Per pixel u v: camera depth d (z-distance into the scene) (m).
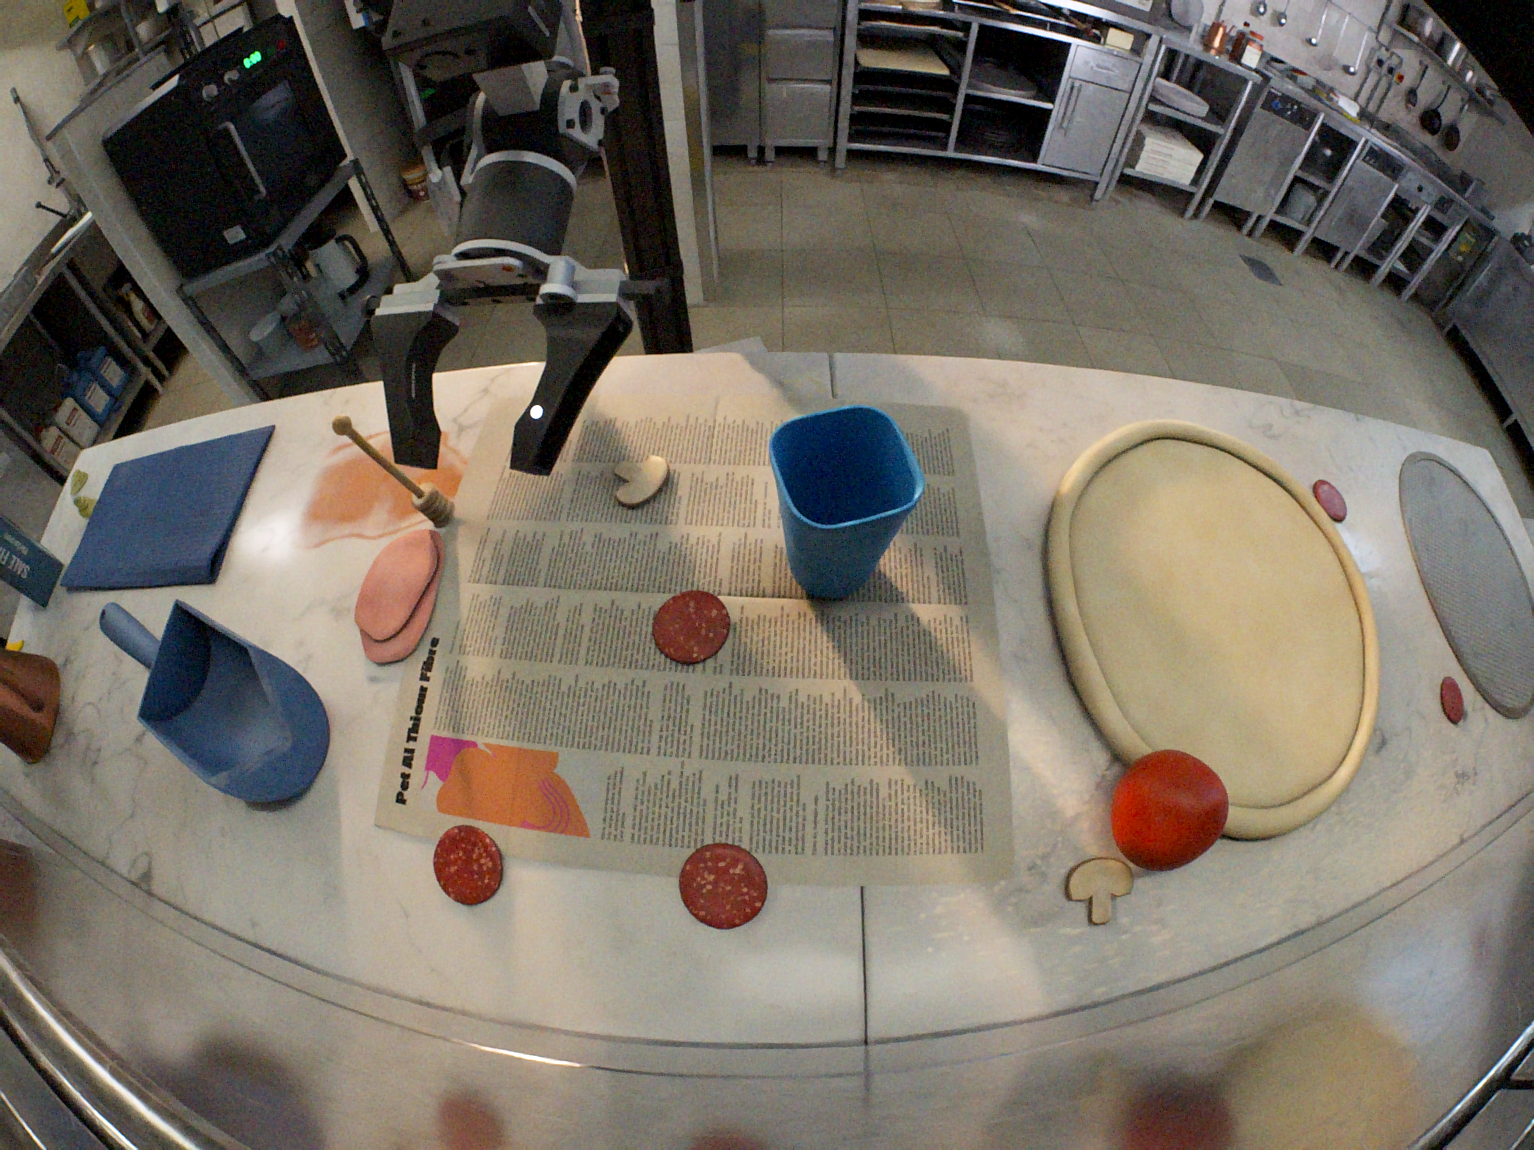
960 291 1.811
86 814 0.227
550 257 0.245
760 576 0.346
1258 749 0.293
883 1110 0.145
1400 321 2.188
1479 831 0.249
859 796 0.290
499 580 0.340
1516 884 0.116
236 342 1.334
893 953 0.254
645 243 0.566
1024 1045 0.188
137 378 1.493
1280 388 1.723
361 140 1.720
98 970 0.082
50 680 0.258
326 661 0.310
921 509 0.370
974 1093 0.150
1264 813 0.268
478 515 0.361
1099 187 2.096
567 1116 0.130
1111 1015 0.200
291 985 0.173
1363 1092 0.065
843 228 1.965
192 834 0.244
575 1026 0.230
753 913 0.259
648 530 0.358
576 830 0.276
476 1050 0.170
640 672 0.317
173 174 0.729
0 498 0.779
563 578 0.342
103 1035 0.052
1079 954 0.250
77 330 1.216
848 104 1.858
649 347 0.696
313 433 0.397
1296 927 0.243
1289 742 0.295
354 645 0.317
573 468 0.379
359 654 0.314
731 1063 0.193
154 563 0.325
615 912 0.259
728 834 0.279
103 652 0.293
